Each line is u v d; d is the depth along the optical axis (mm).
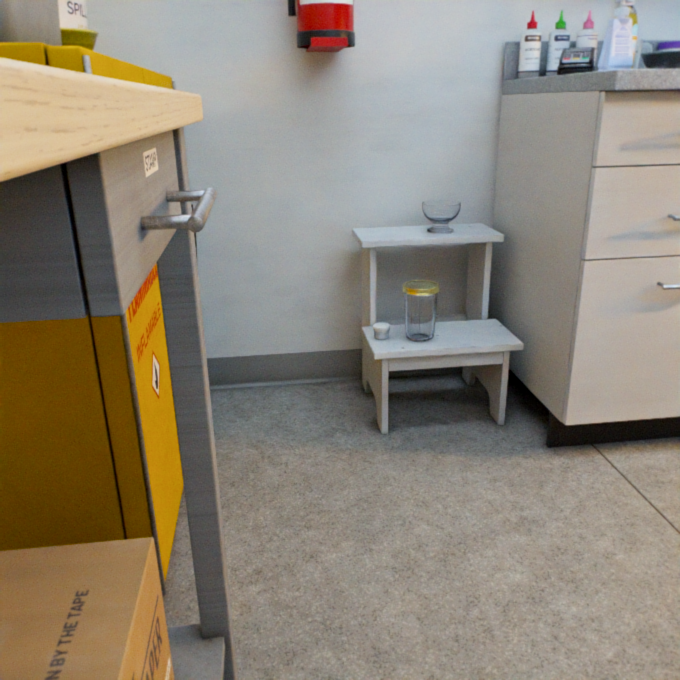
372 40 1757
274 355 2038
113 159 344
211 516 815
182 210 679
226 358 2021
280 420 1832
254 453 1661
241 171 1833
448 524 1368
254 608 1150
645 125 1327
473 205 1953
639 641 1065
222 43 1713
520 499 1449
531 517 1386
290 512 1418
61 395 890
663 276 1453
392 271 1994
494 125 1878
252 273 1941
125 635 605
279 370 2057
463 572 1228
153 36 1687
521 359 1802
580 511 1403
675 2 1822
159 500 1063
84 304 343
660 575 1211
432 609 1140
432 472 1561
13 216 321
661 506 1415
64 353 870
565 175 1477
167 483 1149
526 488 1489
